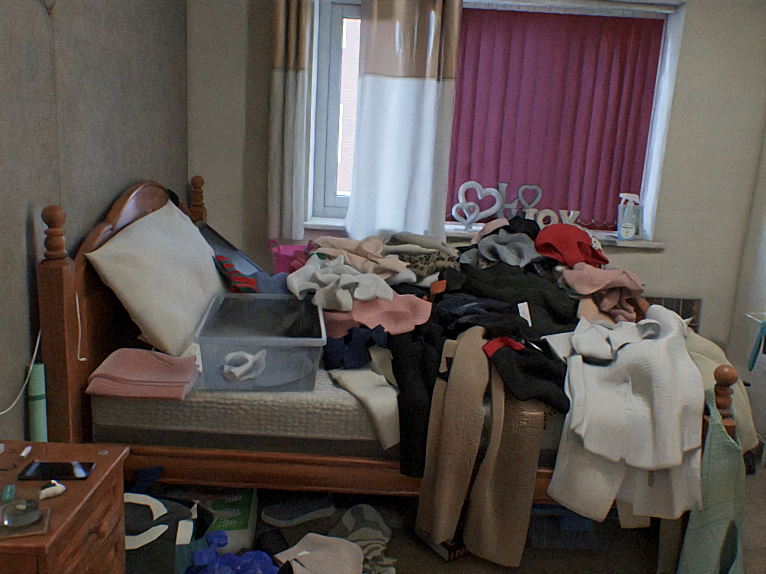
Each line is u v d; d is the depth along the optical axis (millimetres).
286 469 2078
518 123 3434
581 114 3415
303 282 2661
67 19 2049
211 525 1890
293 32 3068
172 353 2150
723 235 3433
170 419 2076
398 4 3151
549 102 3414
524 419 2015
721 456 1955
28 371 1913
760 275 3280
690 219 3417
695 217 3415
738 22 3211
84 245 2112
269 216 3242
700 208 3404
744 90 3278
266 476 2083
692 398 1989
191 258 2434
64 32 2035
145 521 1867
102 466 1566
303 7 3039
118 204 2345
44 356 1943
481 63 3368
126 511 1911
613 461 2008
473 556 2300
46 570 1297
